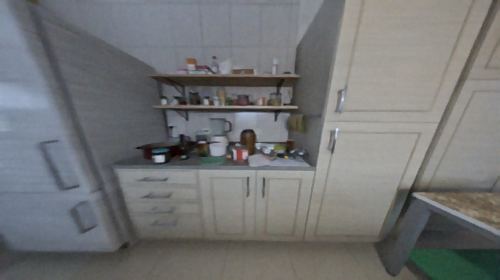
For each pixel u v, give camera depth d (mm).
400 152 626
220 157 774
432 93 547
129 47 1009
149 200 728
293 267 726
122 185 698
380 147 619
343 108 568
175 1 923
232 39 987
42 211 648
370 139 608
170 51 1014
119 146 748
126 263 740
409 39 491
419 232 593
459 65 515
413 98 553
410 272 705
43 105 495
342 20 477
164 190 705
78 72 569
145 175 678
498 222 414
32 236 700
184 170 667
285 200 716
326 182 677
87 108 602
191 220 765
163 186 697
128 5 932
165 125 1188
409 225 609
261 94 1101
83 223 669
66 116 535
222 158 753
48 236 699
